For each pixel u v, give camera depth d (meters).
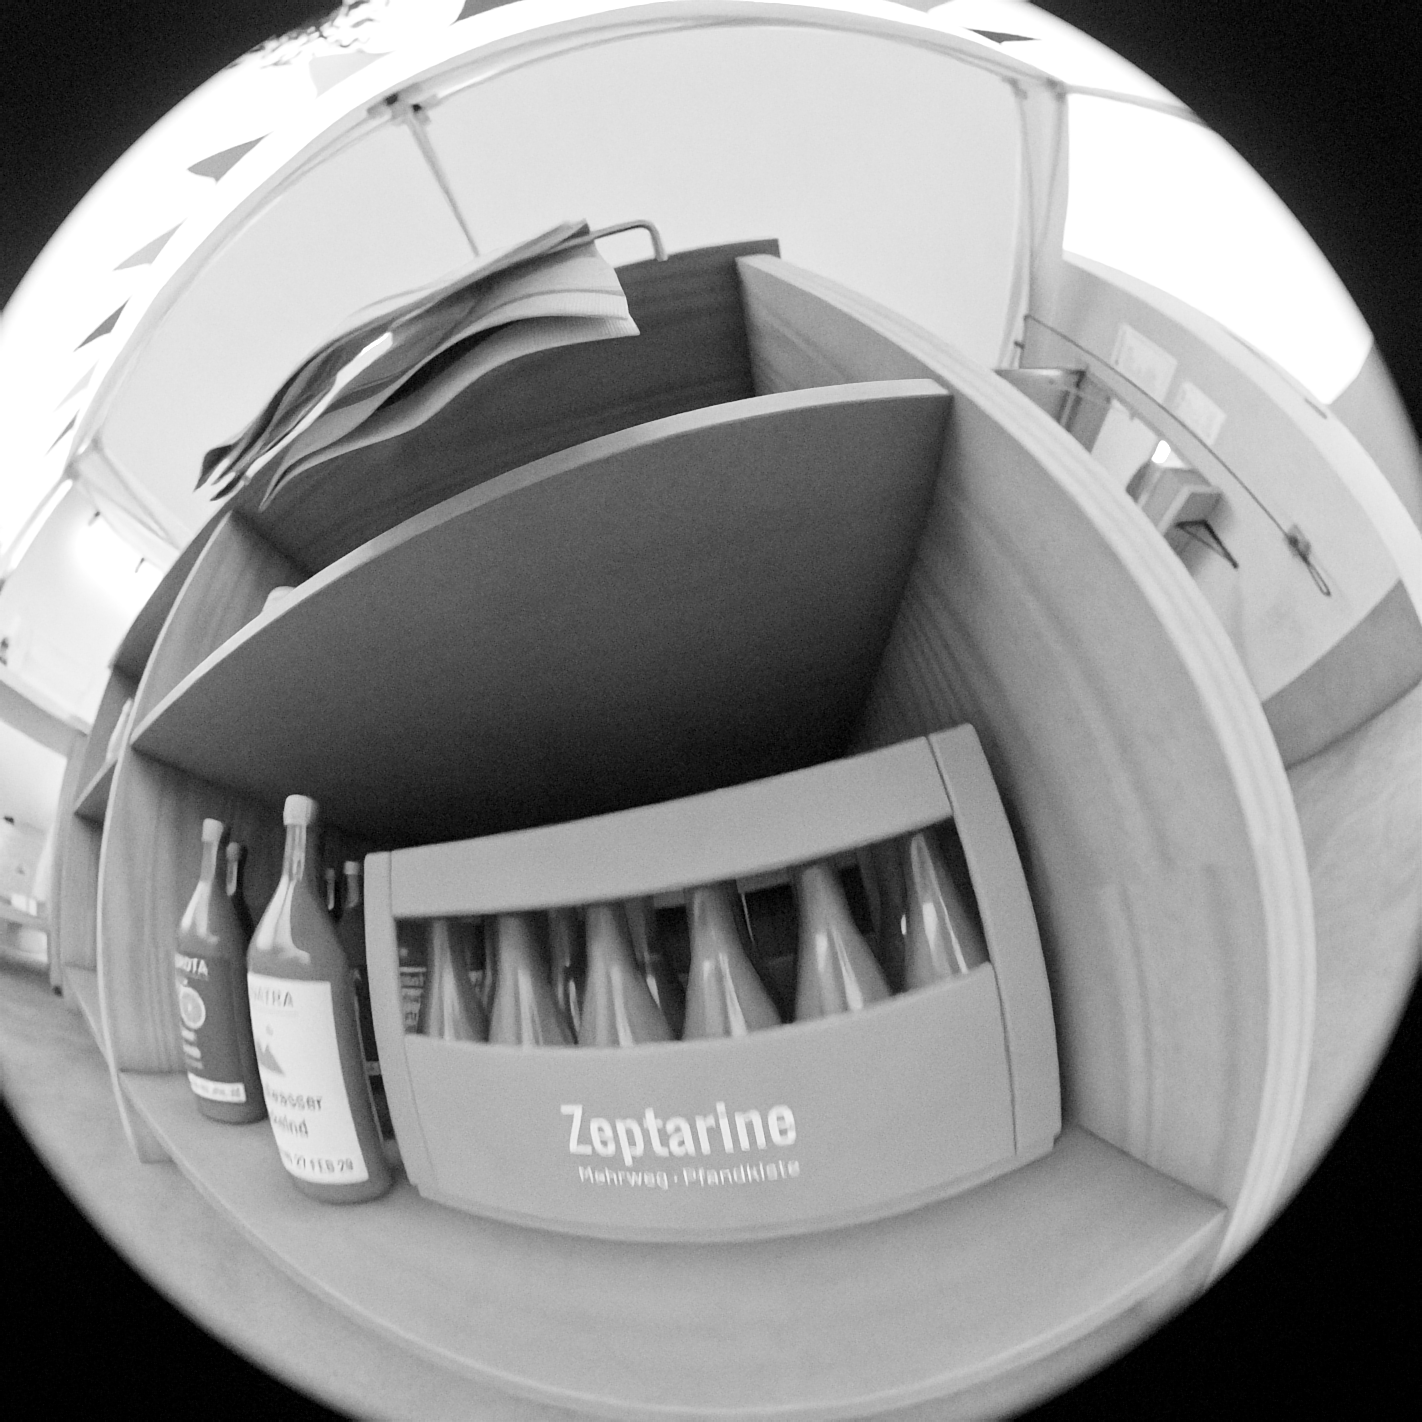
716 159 0.719
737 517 0.220
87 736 0.461
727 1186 0.134
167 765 0.301
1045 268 0.738
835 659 0.373
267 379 0.981
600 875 0.219
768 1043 0.167
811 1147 0.137
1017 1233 0.056
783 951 0.550
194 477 1.064
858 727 0.526
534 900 0.219
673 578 0.254
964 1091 0.132
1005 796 0.216
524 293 0.176
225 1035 0.175
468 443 0.506
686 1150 0.147
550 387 0.465
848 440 0.181
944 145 0.490
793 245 1.119
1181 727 0.084
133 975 0.161
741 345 0.451
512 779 0.492
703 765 0.556
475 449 0.518
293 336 0.876
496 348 0.153
